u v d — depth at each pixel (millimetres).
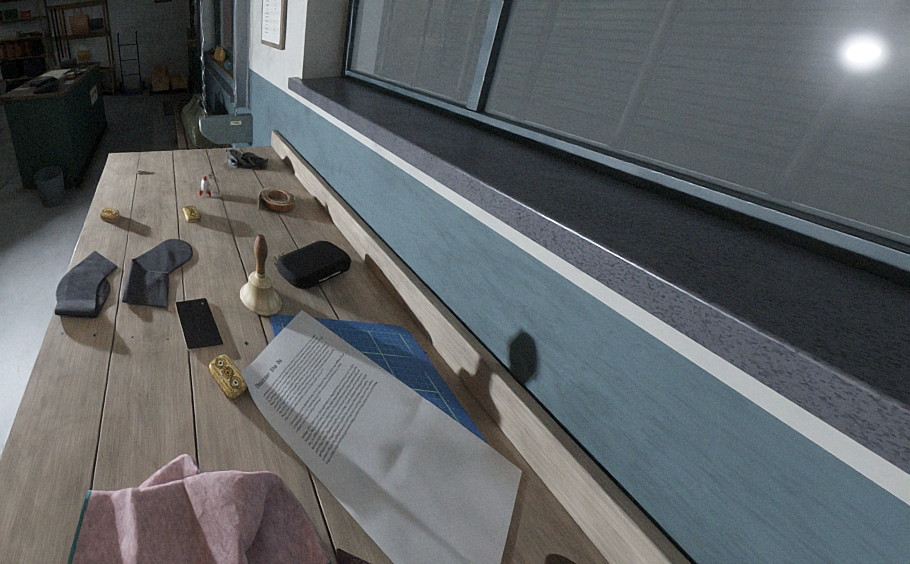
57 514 401
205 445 448
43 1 5875
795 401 216
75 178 2767
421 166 526
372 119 658
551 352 383
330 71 1013
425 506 374
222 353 563
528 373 410
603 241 312
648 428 306
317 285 671
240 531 340
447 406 457
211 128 1710
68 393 530
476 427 432
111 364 566
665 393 294
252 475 375
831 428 219
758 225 305
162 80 5421
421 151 524
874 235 259
